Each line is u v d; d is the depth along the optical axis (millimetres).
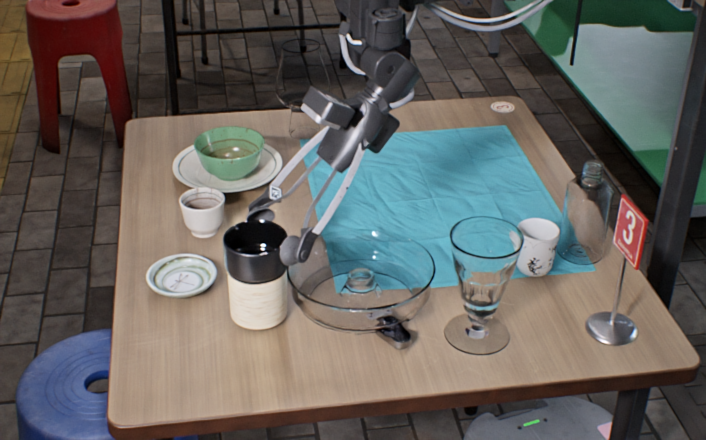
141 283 1406
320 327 1328
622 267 1275
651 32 3579
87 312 2558
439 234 1517
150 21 4224
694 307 2606
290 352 1285
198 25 4193
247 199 1598
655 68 3315
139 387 1226
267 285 1276
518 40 4099
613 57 3388
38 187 3073
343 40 1275
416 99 3624
